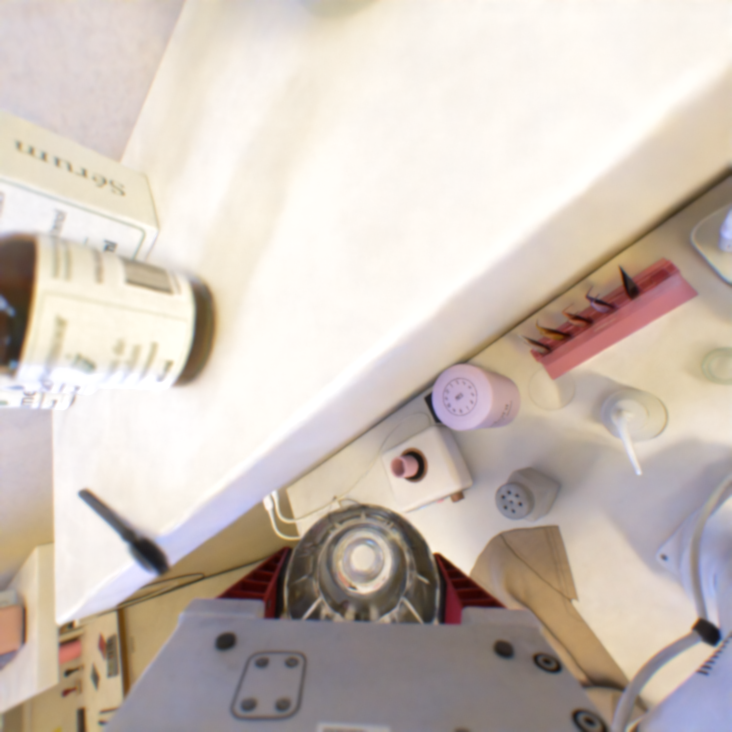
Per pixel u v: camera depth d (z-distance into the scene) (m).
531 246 0.055
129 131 0.177
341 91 0.080
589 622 0.448
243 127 0.106
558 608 0.468
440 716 0.097
